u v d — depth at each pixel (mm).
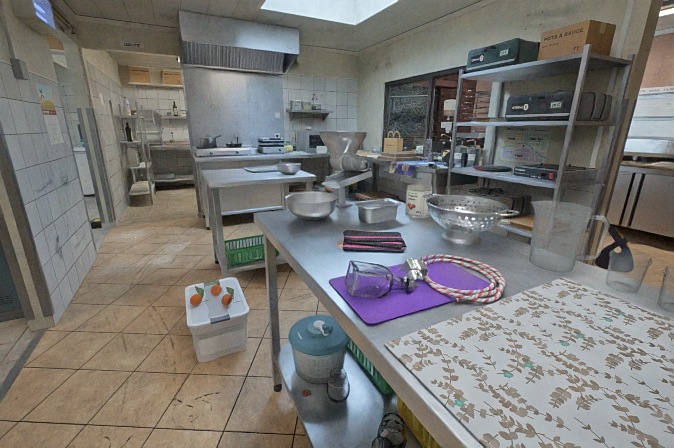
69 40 3175
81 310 2164
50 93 2407
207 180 2210
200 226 4016
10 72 1845
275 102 4479
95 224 3897
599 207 2268
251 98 4320
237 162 3832
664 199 3257
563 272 776
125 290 2432
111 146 4378
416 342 511
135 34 3586
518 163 2770
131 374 1611
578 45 1896
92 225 3886
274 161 4059
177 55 3816
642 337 527
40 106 2201
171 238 3575
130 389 1516
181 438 1279
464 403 398
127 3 2992
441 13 3194
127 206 4979
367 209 1138
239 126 4342
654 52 3755
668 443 349
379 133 4609
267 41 3578
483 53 2368
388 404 1171
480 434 358
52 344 1825
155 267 2835
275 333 1413
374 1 3180
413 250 909
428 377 439
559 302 632
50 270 2020
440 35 3379
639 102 3927
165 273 2720
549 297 651
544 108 2030
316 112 4573
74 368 1646
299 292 2421
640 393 415
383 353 492
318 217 1161
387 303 625
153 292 2406
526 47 2155
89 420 1357
